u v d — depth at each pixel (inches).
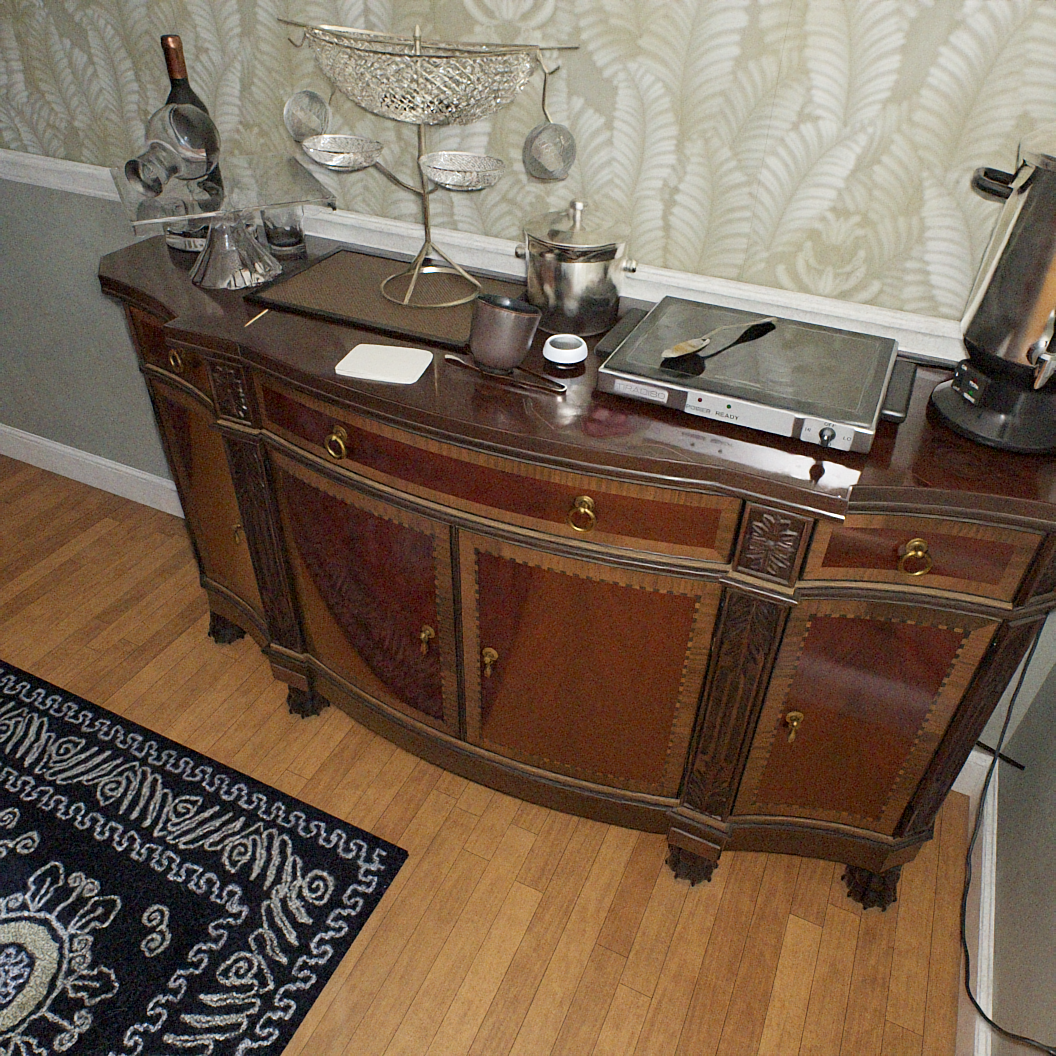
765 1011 51.94
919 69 41.20
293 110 48.73
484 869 59.06
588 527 42.41
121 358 80.87
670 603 44.81
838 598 42.46
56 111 67.01
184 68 53.68
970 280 45.37
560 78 48.80
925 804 51.01
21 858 58.85
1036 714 56.36
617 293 47.84
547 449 39.65
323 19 53.06
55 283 78.93
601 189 51.38
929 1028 51.35
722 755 50.11
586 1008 51.88
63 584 81.88
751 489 37.67
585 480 41.48
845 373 41.35
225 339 47.24
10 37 64.85
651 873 59.07
